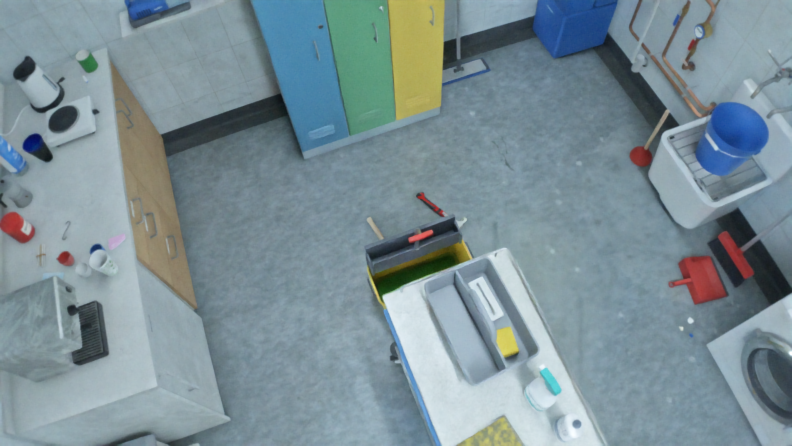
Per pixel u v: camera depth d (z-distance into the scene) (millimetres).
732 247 2832
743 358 2378
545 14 3512
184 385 2247
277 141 3446
